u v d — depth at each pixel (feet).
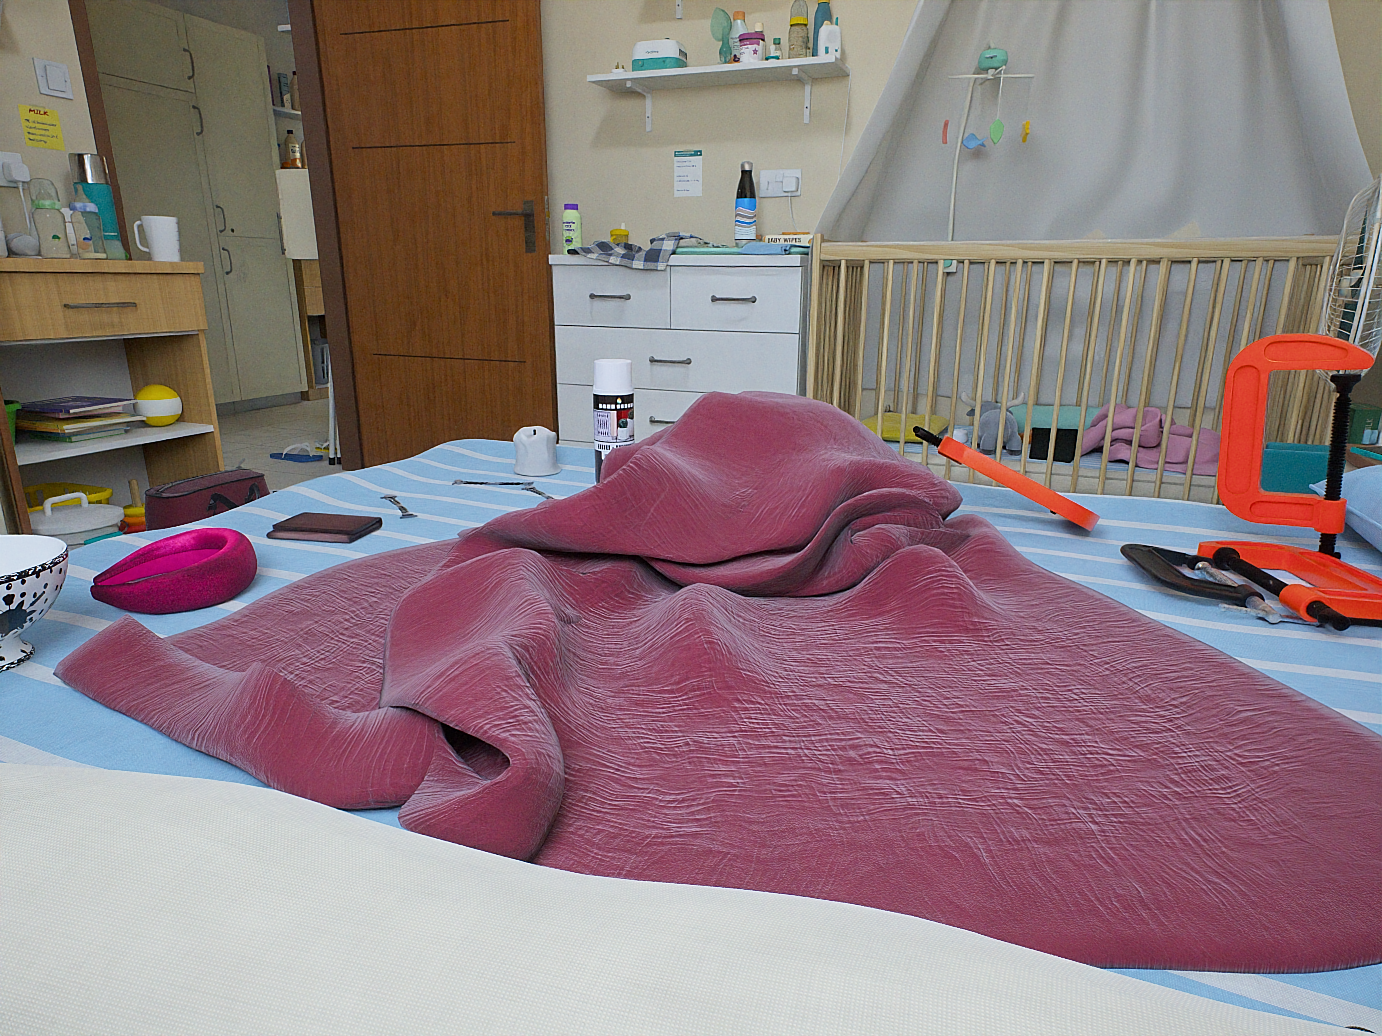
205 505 7.860
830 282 8.349
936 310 7.576
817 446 3.442
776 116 9.758
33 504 8.055
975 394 9.577
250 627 2.785
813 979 0.810
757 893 0.996
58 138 8.159
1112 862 1.715
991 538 3.343
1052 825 1.829
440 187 10.620
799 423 3.521
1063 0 8.529
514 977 0.820
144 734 2.196
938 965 0.832
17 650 2.582
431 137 10.492
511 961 0.838
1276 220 8.349
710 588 2.732
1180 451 7.602
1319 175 7.493
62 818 1.025
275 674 2.028
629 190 10.600
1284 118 8.042
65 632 2.795
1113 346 9.029
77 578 3.226
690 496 3.043
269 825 1.043
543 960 0.841
